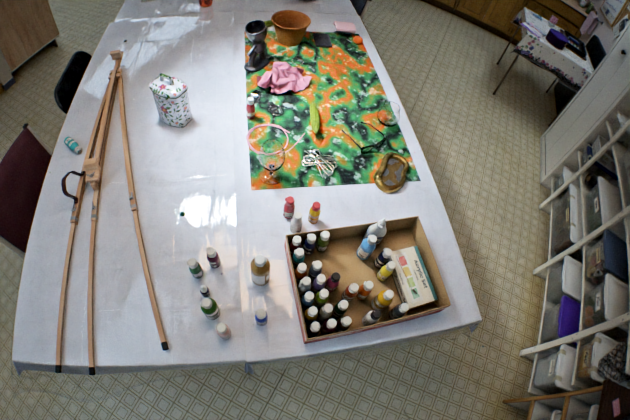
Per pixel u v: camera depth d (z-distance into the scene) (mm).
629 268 1135
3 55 2064
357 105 1453
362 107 1450
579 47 2441
